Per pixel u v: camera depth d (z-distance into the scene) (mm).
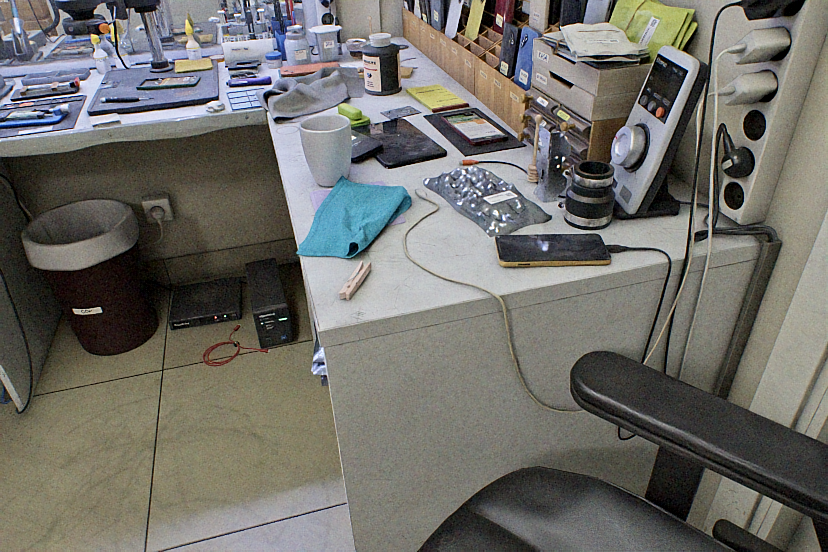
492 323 770
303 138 975
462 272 793
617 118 928
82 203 1798
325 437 1536
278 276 1890
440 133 1206
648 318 846
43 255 1594
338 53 1740
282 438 1539
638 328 851
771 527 938
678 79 793
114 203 1788
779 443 633
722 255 817
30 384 1604
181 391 1693
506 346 800
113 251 1656
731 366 943
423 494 923
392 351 750
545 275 781
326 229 888
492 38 1394
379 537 953
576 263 793
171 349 1843
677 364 920
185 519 1355
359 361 744
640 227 873
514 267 799
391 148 1127
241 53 1668
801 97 746
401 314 724
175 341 1874
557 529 735
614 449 997
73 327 1786
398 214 920
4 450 1540
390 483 888
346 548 1283
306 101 1359
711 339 909
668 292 828
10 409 1659
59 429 1592
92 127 1302
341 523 1333
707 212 902
